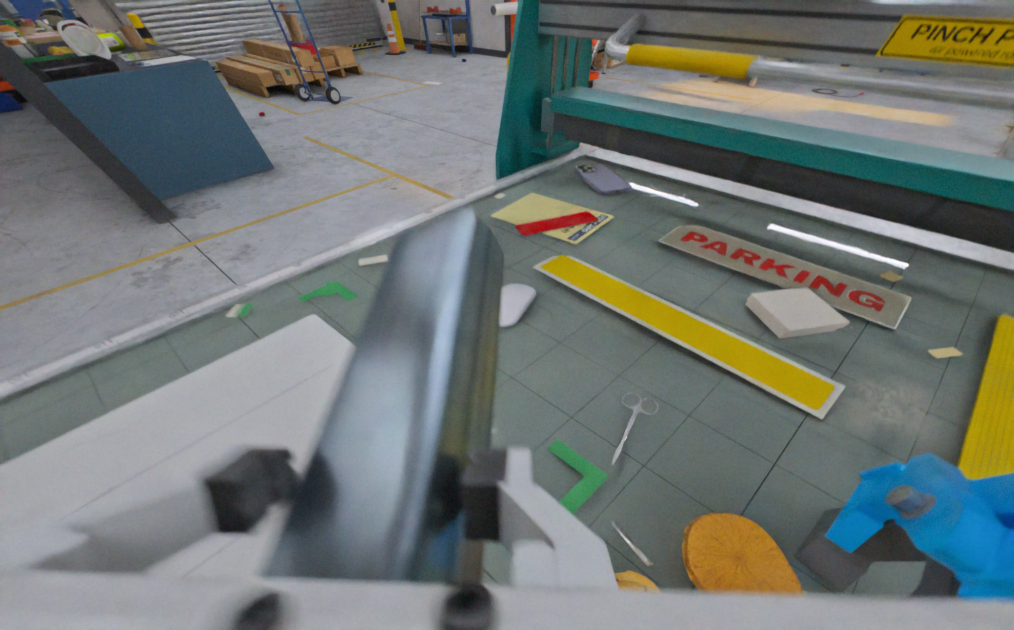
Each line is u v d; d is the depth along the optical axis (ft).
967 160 1.775
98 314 6.029
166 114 8.002
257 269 6.792
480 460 0.278
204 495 0.262
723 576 1.043
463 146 10.809
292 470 0.318
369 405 0.334
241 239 7.530
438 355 0.341
